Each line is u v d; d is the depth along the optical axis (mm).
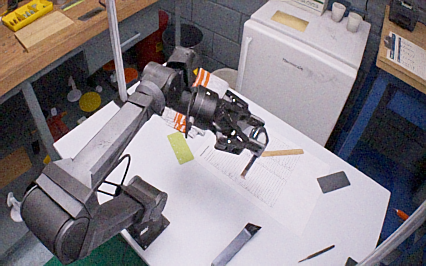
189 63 513
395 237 387
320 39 973
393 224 990
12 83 814
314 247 590
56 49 902
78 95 1794
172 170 780
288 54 986
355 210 641
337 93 899
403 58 709
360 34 1004
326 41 963
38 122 990
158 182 754
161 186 745
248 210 681
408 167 1209
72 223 301
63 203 314
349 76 838
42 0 1132
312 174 739
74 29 967
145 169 786
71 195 321
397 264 947
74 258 323
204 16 1876
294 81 1018
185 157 809
